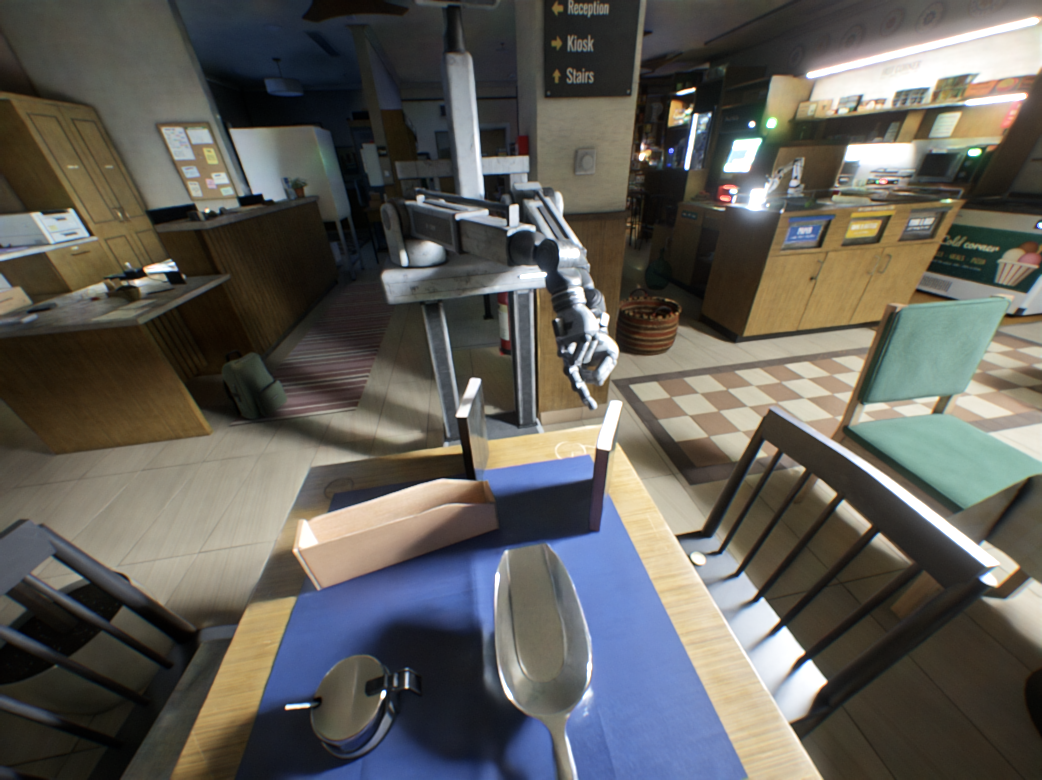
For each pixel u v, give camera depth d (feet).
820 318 9.495
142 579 4.643
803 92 17.135
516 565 1.808
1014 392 7.343
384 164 17.273
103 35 11.390
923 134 13.359
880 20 14.225
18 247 10.042
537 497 2.496
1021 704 3.266
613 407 2.198
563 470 2.705
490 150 28.624
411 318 12.321
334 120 25.616
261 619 1.885
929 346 3.874
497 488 2.581
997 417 6.698
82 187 11.469
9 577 1.862
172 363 8.090
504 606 1.670
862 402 4.148
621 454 2.832
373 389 8.445
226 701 1.594
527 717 1.507
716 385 8.011
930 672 3.498
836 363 8.623
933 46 12.274
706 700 1.530
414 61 20.231
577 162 4.737
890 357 3.900
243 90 23.936
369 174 17.430
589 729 1.467
